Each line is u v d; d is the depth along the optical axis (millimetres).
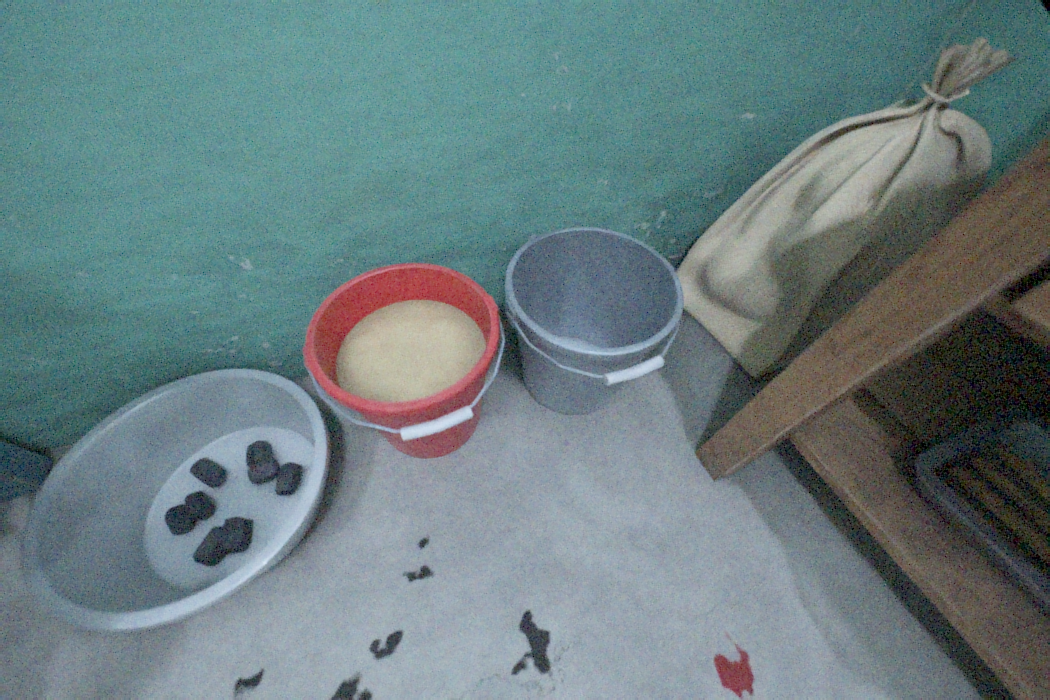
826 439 515
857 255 535
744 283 675
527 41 421
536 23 412
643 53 478
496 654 484
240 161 405
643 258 576
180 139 376
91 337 491
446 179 504
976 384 571
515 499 586
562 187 584
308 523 531
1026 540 452
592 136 537
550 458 622
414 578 523
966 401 554
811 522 584
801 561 555
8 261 402
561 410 650
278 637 486
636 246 574
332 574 524
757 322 714
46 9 292
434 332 533
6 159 346
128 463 534
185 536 541
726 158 668
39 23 296
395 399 476
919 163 491
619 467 618
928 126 500
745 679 480
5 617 491
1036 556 447
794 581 541
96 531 490
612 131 543
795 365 419
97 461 504
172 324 516
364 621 497
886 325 333
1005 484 481
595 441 641
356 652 480
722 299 737
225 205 431
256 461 576
